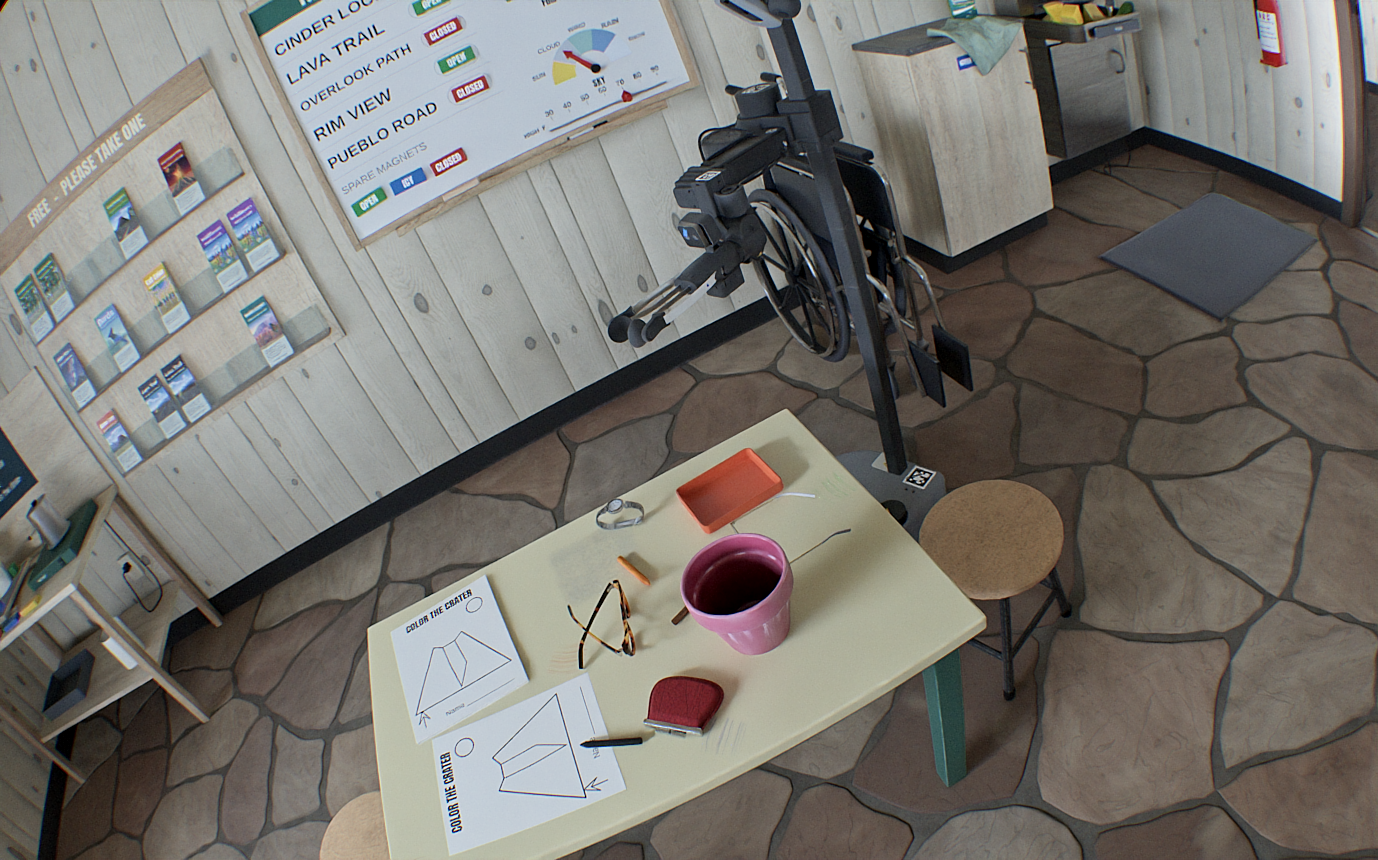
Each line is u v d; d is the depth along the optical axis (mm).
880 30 2305
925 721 1370
